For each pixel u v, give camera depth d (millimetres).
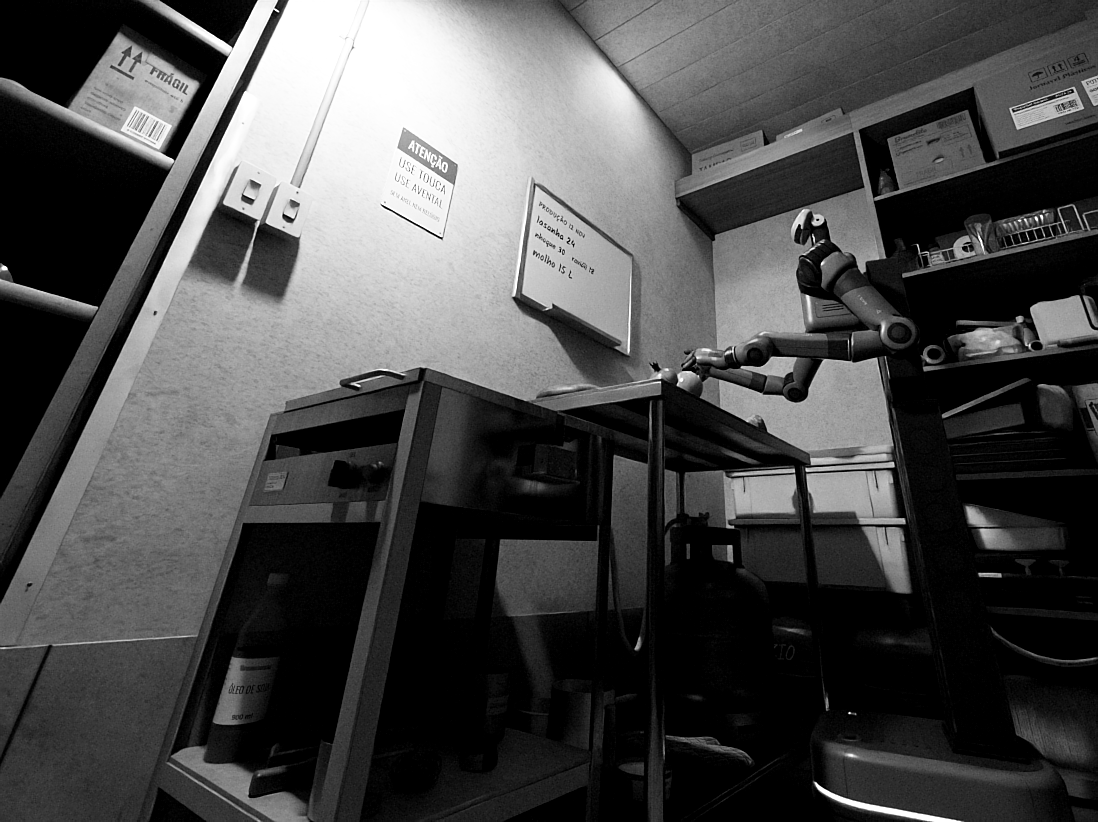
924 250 2624
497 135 1967
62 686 822
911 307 2424
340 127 1448
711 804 1030
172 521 978
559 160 2252
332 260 1342
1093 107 1975
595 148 2515
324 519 869
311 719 1072
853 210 2942
